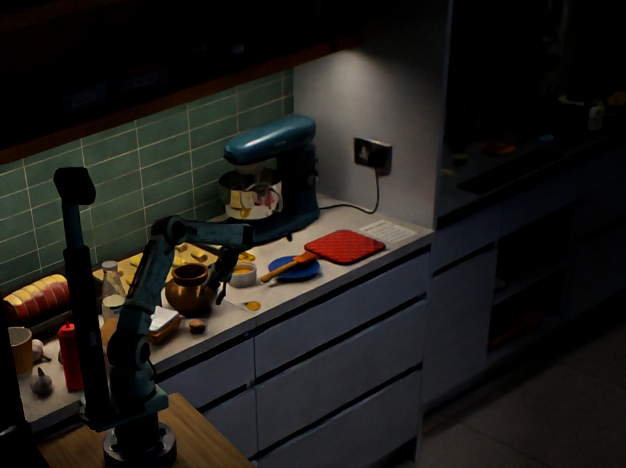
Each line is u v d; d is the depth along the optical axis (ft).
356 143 9.784
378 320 9.756
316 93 10.022
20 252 9.135
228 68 8.694
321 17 9.149
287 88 10.225
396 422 10.396
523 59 12.371
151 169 9.627
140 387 6.668
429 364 10.963
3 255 9.041
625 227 12.266
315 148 9.680
